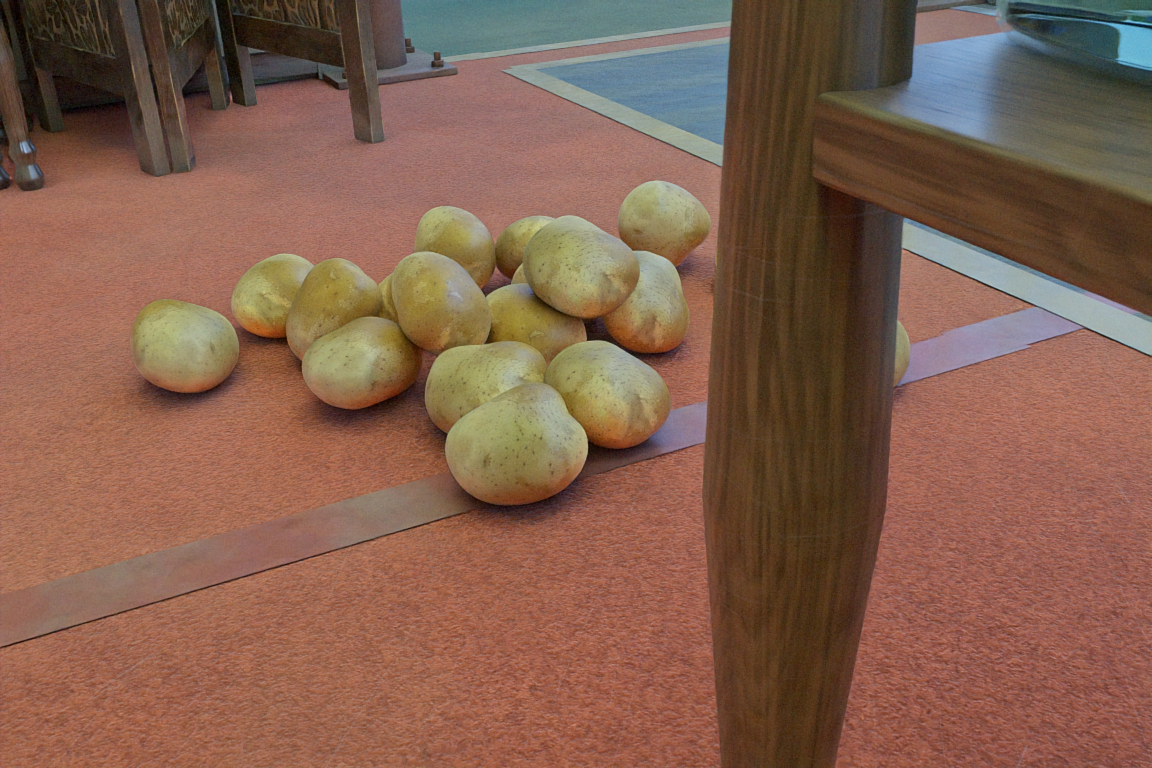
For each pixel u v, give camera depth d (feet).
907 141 0.636
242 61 5.370
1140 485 2.178
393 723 1.680
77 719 1.713
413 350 2.556
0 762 1.639
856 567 0.872
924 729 1.627
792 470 0.817
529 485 2.108
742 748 0.985
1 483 2.351
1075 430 2.376
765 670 0.921
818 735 0.961
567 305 2.530
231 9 5.253
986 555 1.996
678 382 2.647
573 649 1.813
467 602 1.933
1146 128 0.596
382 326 2.530
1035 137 0.589
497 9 7.935
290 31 4.914
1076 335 2.793
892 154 0.650
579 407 2.267
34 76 5.035
